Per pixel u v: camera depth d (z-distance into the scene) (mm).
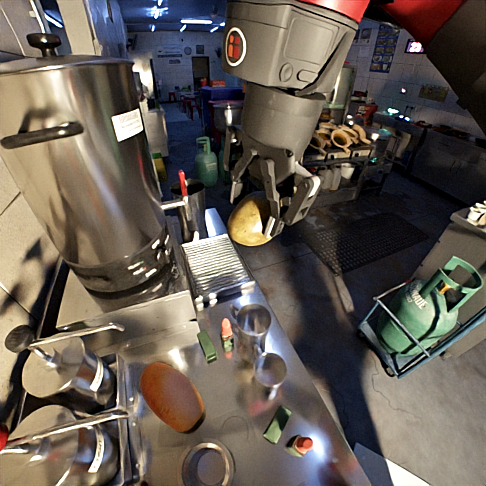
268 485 300
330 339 1358
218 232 820
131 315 441
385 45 3390
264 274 1788
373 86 3910
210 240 749
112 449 290
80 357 302
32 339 244
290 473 312
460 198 2692
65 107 229
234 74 141
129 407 384
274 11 105
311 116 173
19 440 172
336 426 365
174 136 5186
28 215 465
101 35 1838
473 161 2421
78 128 230
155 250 452
